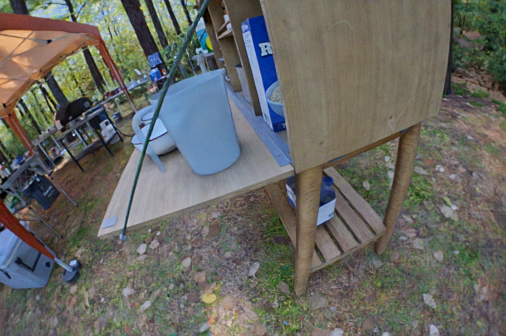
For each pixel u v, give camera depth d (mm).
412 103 259
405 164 402
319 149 263
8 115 2144
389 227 562
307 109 222
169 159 395
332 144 264
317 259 583
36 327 585
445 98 1542
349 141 269
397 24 172
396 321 455
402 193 462
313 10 154
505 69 1142
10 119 2226
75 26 1537
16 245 753
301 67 190
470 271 426
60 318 673
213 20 512
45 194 1198
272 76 299
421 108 272
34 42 1477
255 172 288
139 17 5279
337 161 344
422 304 454
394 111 258
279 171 276
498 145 786
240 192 272
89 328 643
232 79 645
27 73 1905
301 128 236
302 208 375
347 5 153
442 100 1525
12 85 1814
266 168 289
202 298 762
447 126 1178
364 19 165
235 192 270
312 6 151
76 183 2238
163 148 385
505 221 449
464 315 319
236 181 283
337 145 268
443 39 192
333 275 704
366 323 500
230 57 598
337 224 664
